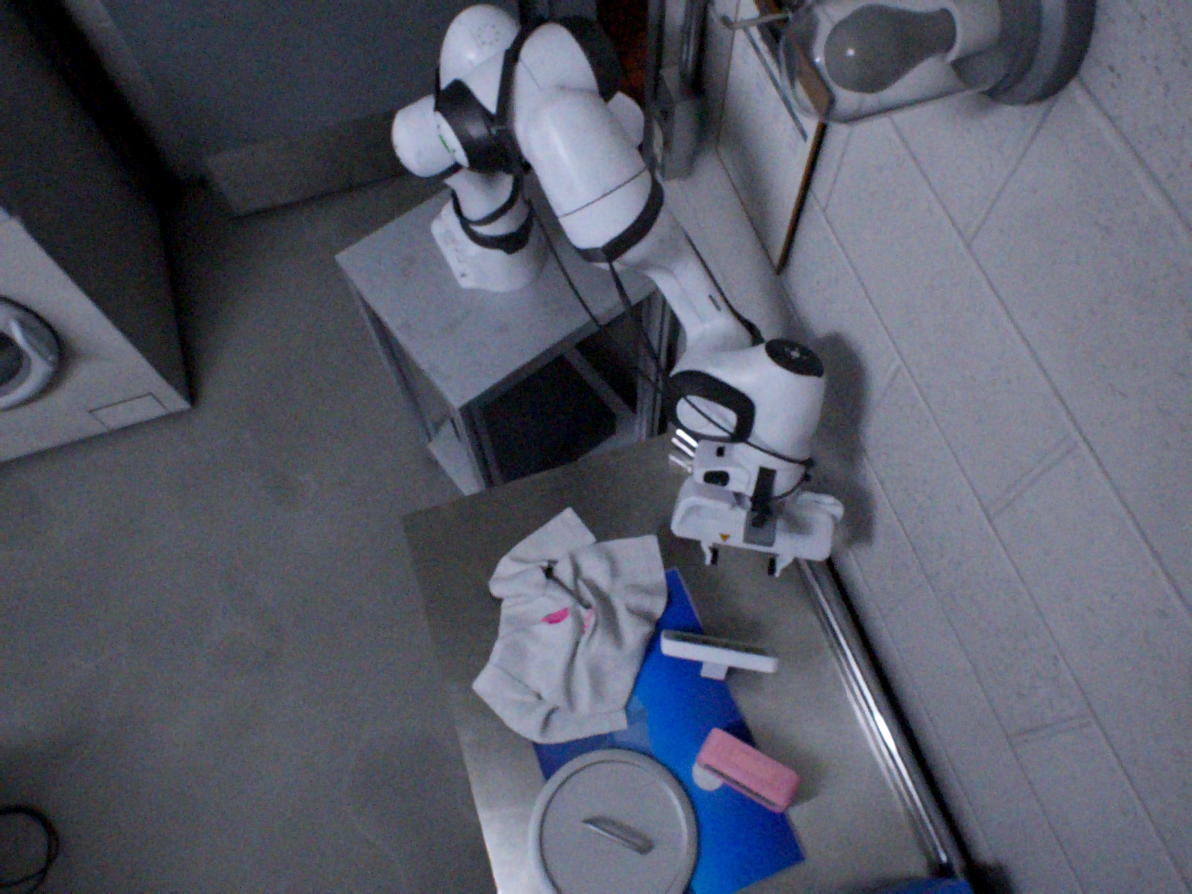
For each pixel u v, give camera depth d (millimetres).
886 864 1236
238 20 2219
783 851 1241
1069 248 683
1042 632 882
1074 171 653
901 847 1245
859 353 1092
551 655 1326
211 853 2066
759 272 1339
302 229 2773
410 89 2571
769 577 1401
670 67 1450
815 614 1377
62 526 2386
